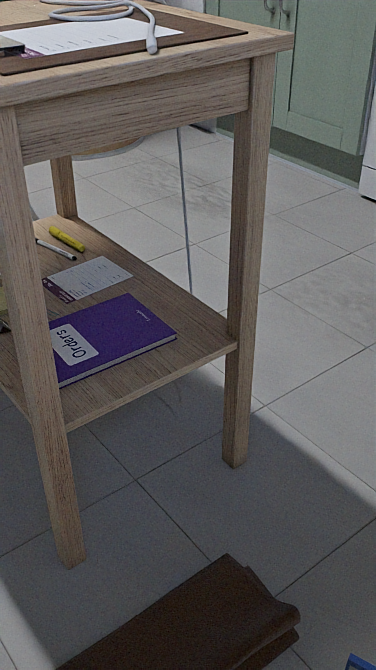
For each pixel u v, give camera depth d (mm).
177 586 983
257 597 957
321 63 2104
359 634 946
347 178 2267
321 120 2192
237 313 1009
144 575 1028
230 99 796
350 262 1850
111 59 670
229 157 2535
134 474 1202
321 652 924
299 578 1024
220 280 1771
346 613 973
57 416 856
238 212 915
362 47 1949
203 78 756
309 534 1090
